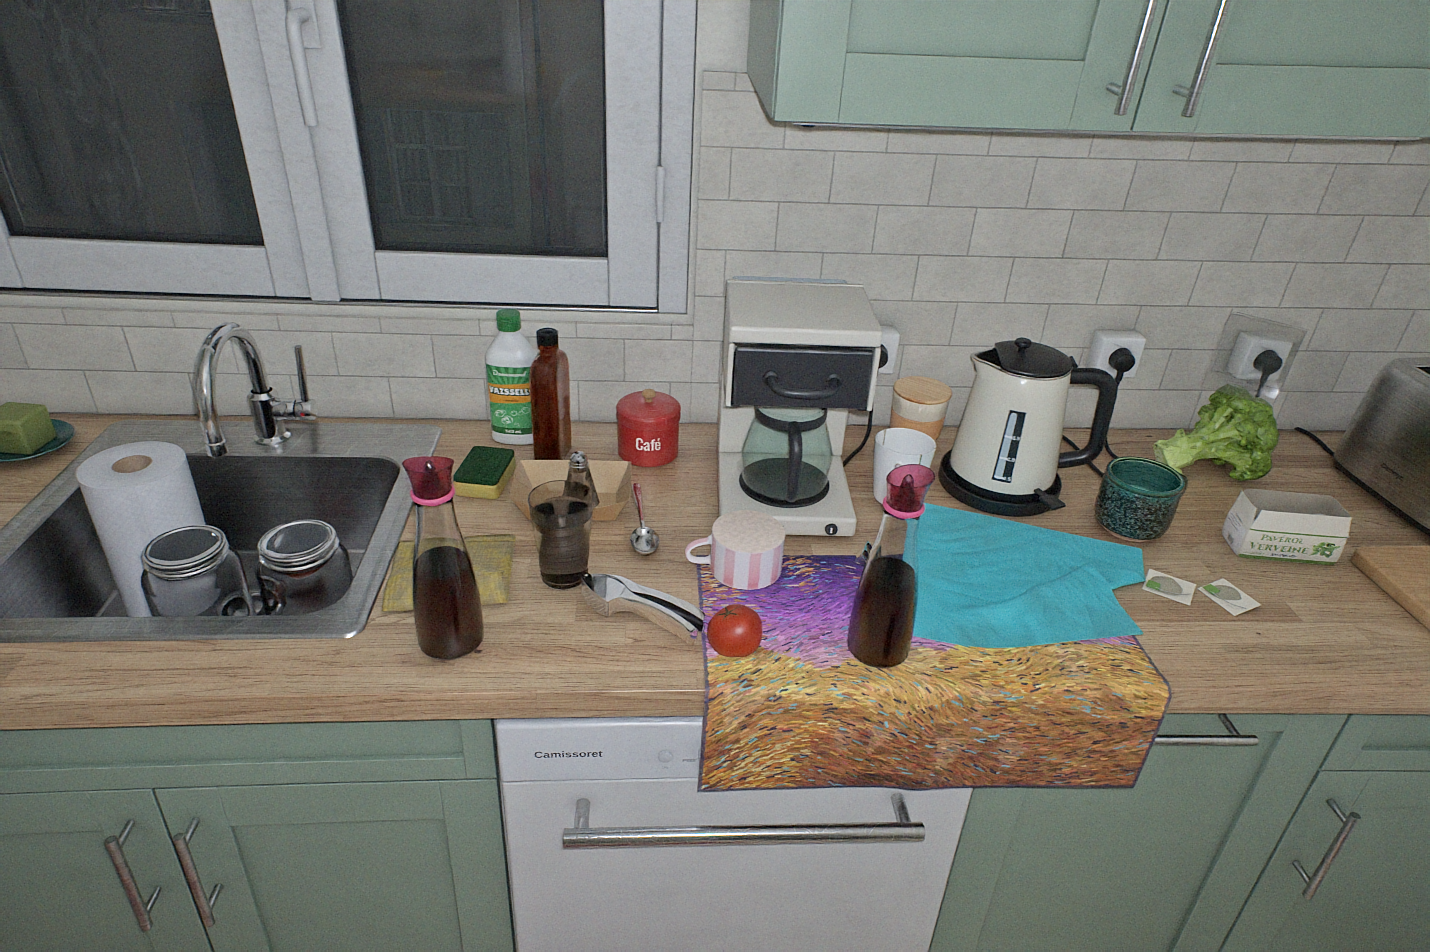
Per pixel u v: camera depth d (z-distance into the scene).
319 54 1.257
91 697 0.992
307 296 1.429
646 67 1.287
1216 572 1.279
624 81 1.295
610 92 1.301
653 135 1.335
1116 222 1.430
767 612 1.157
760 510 1.287
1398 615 1.220
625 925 1.296
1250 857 1.323
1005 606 1.158
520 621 1.122
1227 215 1.435
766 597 1.182
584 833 1.110
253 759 1.115
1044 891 1.353
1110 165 1.383
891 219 1.404
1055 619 1.172
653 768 1.130
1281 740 1.198
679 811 1.180
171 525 1.274
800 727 1.071
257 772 1.118
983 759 1.120
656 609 1.116
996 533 1.330
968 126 1.028
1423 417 1.371
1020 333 1.517
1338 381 1.602
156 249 1.380
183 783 1.119
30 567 1.221
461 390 1.509
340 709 1.019
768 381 1.155
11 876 1.194
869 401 1.192
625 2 1.245
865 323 1.164
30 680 1.010
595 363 1.498
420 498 0.959
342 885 1.249
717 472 1.436
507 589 1.157
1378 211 1.448
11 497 1.291
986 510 1.373
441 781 1.147
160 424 1.470
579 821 1.127
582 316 1.467
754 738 1.076
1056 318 1.507
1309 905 1.404
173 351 1.446
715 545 1.186
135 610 1.323
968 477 1.385
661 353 1.496
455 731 1.115
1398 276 1.507
